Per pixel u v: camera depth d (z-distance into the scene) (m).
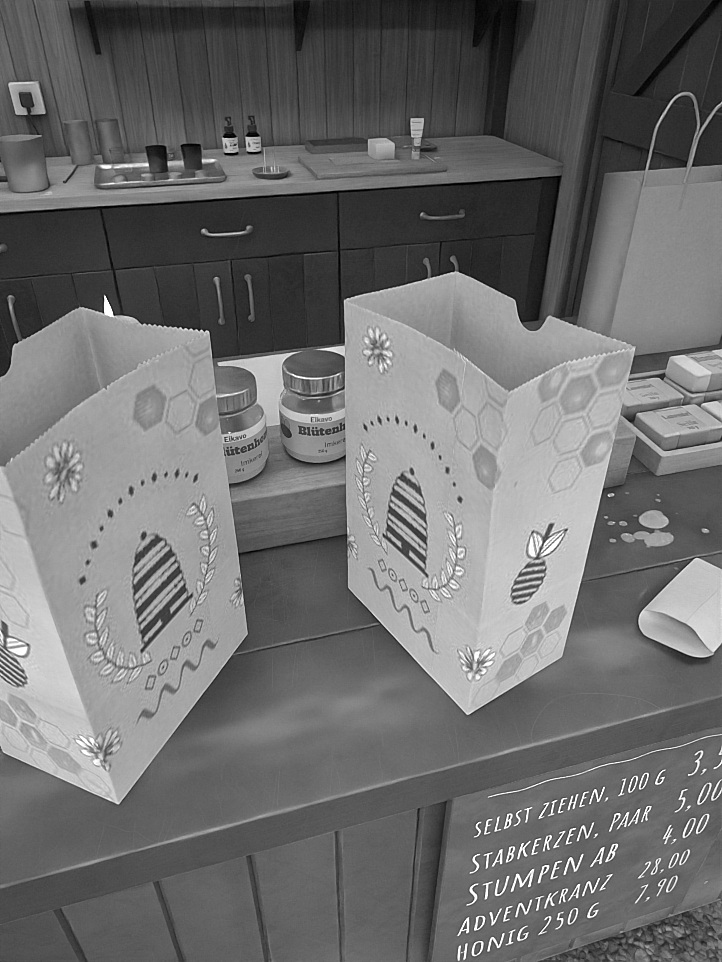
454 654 0.475
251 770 0.454
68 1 2.113
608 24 1.892
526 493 0.401
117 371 0.450
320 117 2.470
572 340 0.418
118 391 0.360
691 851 0.997
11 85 2.121
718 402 0.790
